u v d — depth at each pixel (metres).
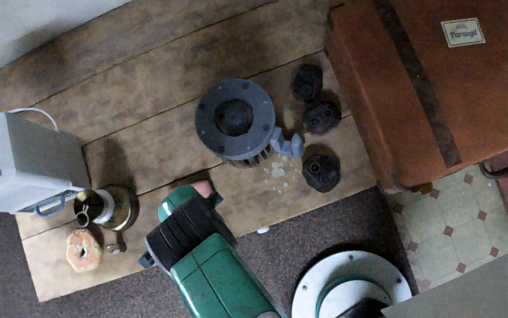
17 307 1.700
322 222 1.590
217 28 0.855
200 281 0.332
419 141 0.623
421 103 0.629
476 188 1.525
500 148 0.603
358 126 0.766
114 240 0.818
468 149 0.611
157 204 0.817
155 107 0.847
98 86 0.871
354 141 0.786
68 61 0.892
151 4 0.884
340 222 1.581
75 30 0.902
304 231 1.594
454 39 0.637
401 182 0.619
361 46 0.656
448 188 1.541
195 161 0.819
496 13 0.634
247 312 0.293
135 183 0.829
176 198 0.519
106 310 1.646
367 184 0.771
